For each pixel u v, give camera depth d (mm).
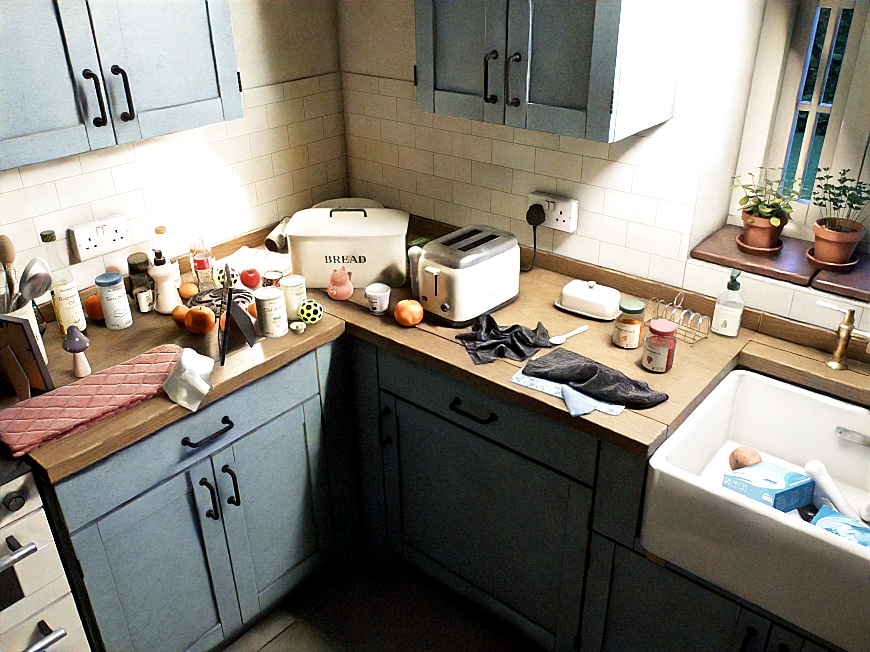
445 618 2283
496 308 2034
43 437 1534
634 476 1616
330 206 2604
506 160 2247
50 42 1543
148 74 1722
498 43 1749
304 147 2535
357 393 2170
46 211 1942
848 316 1710
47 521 1555
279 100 2400
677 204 1948
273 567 2158
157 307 2052
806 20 1876
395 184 2585
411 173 2518
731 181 2082
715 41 1749
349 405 2192
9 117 1525
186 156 2205
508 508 1938
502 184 2289
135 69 1696
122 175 2071
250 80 2305
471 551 2110
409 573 2444
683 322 1978
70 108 1612
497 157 2264
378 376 2082
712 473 1807
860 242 1944
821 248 1839
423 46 1893
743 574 1486
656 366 1744
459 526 2103
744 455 1755
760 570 1456
